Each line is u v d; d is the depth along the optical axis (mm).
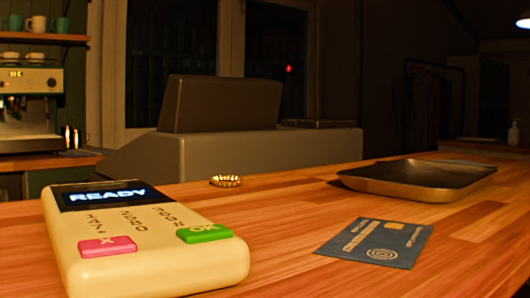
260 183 426
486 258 211
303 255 224
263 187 406
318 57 3556
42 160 1645
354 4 3885
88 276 142
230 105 577
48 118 1811
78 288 140
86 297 141
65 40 2004
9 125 1774
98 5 2379
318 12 3516
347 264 210
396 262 208
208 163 536
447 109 3894
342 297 173
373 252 224
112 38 2418
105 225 188
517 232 253
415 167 499
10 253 204
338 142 695
